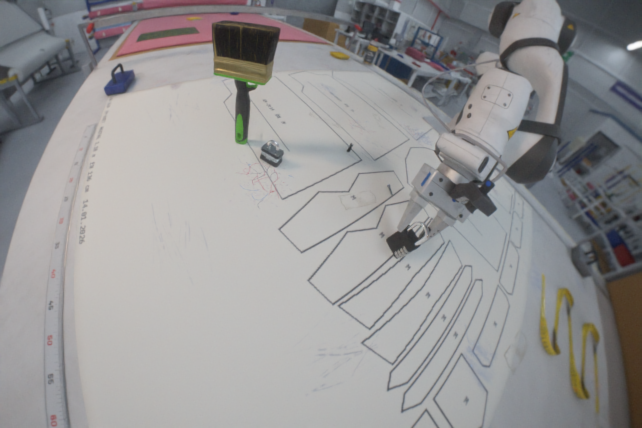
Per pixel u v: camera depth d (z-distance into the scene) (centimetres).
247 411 12.2
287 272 26.0
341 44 460.0
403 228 26.6
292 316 21.5
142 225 27.0
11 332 9.2
